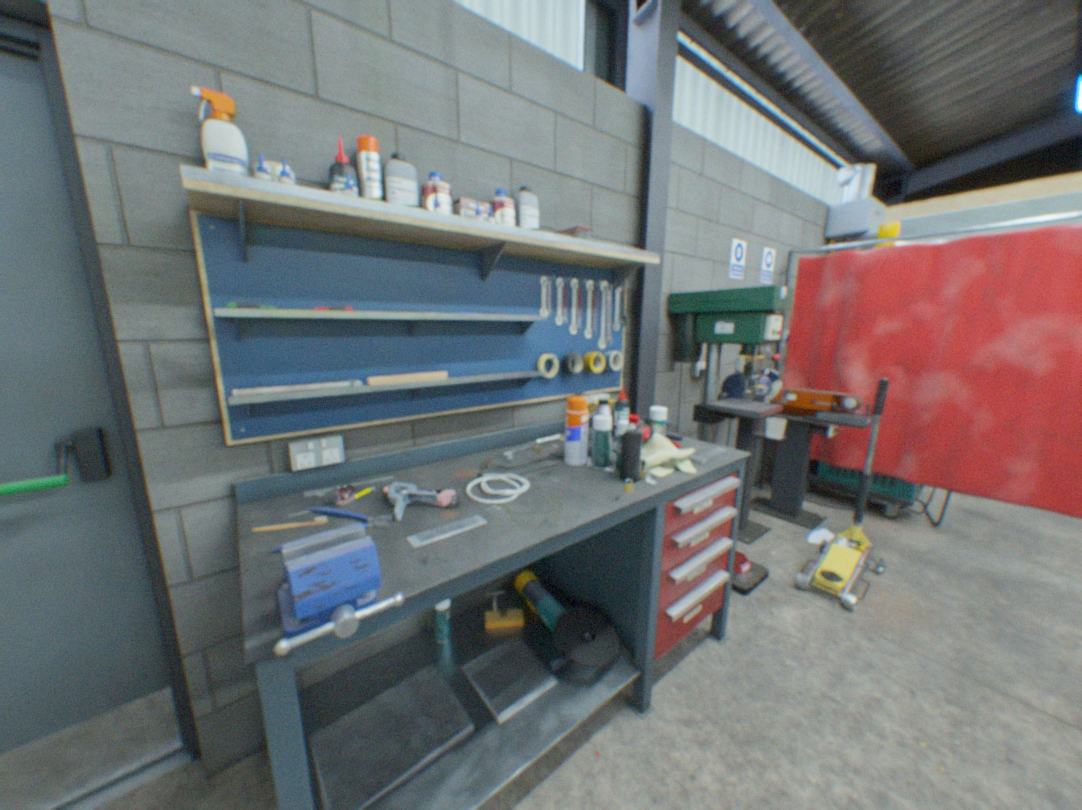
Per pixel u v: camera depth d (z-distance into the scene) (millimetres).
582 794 1179
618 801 1162
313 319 1174
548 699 1286
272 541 941
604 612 1583
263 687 631
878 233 3063
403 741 1153
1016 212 3520
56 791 1125
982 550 2469
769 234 2865
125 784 1201
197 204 947
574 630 1430
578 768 1249
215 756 1222
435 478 1333
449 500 1132
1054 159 4847
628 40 1937
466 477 1342
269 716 644
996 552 2447
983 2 2467
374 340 1290
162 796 1175
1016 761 1269
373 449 1367
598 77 1971
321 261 1163
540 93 1540
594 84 1692
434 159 1335
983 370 2301
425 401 1432
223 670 1198
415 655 1459
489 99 1418
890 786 1200
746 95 2648
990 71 3104
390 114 1231
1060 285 2074
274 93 1053
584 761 1269
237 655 1214
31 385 978
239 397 998
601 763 1263
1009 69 3115
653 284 1993
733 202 2505
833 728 1374
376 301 1274
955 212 3808
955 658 1663
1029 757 1281
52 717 1097
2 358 944
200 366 1051
